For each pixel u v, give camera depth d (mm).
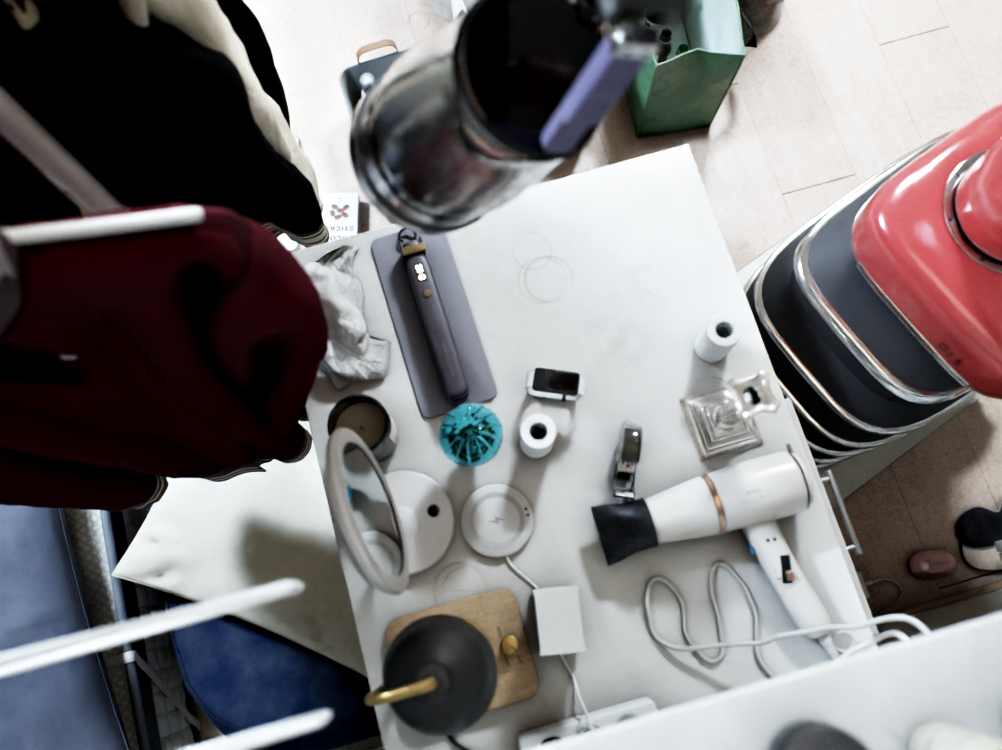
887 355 1153
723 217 1935
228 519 1450
